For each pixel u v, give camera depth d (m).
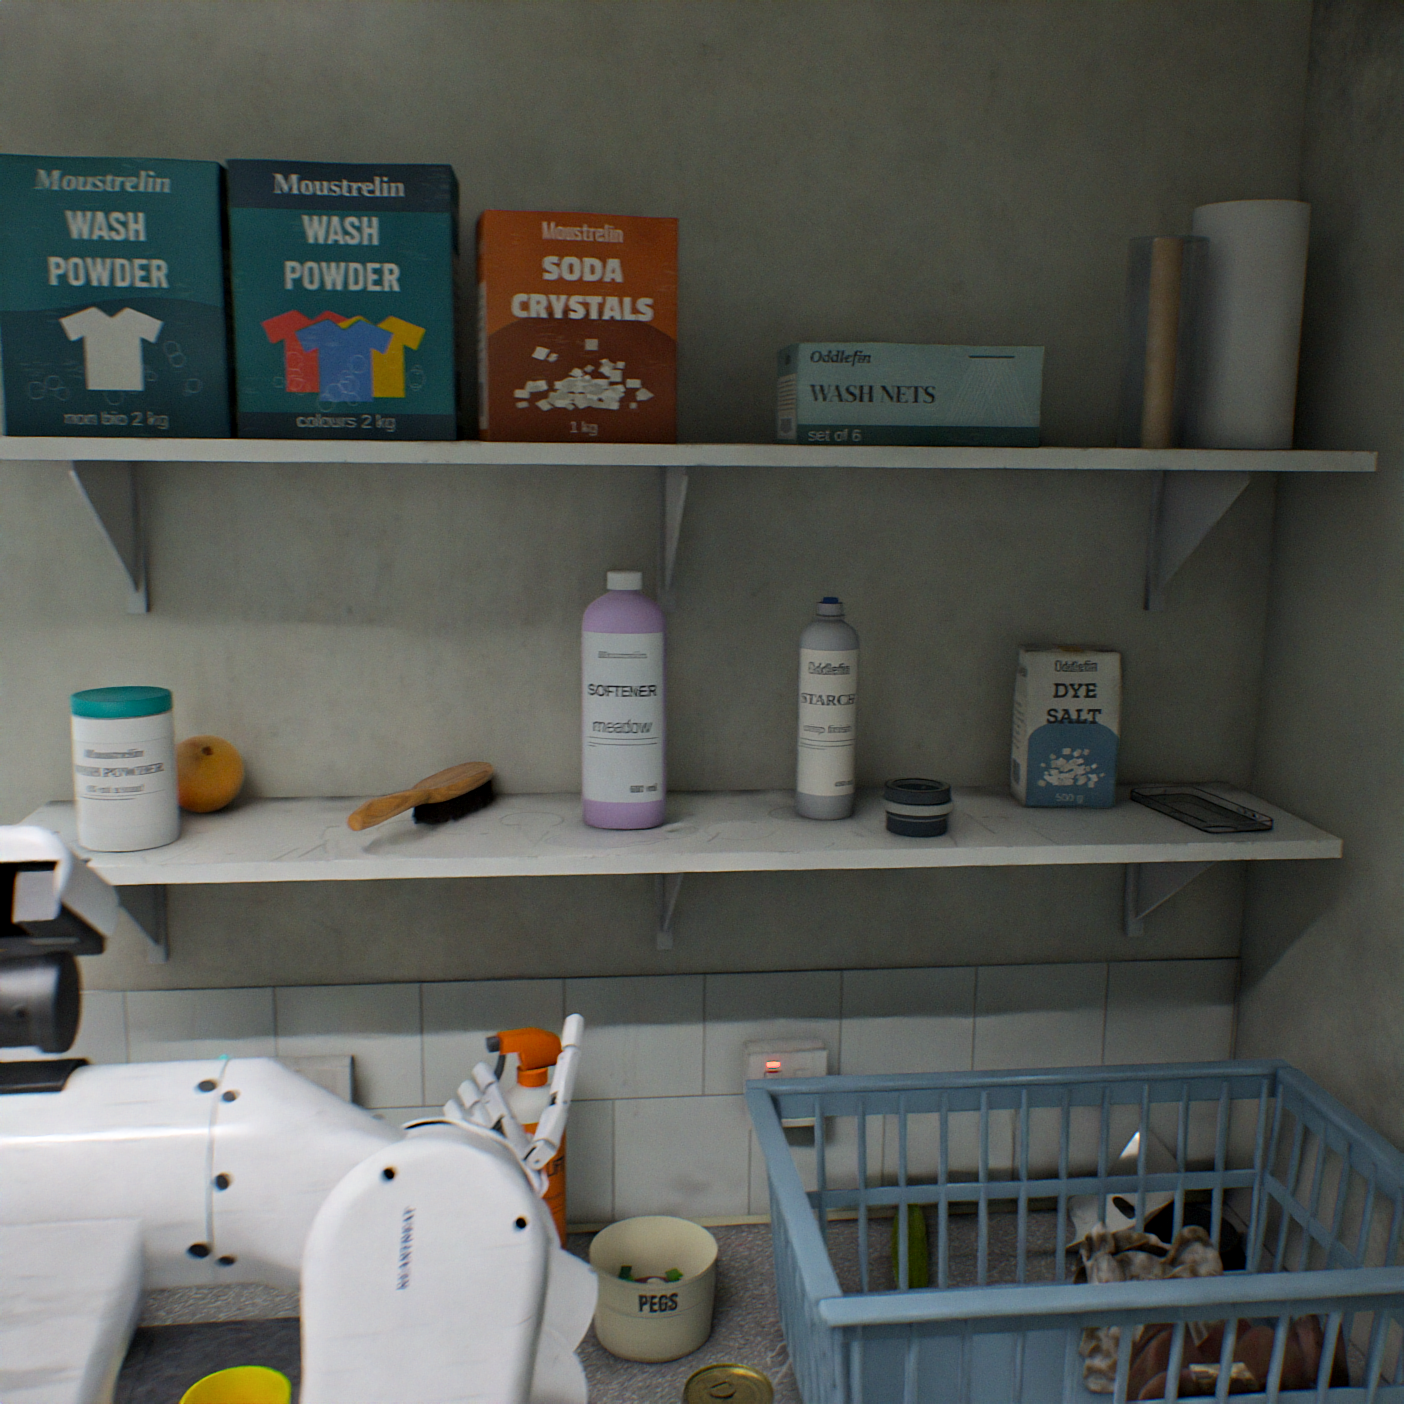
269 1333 1.428
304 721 1.509
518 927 1.572
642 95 1.441
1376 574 1.394
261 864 1.288
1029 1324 1.095
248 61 1.396
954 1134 1.662
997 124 1.484
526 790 1.547
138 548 1.446
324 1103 0.699
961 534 1.552
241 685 1.496
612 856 1.322
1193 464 1.320
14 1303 0.647
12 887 0.710
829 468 1.525
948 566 1.557
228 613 1.482
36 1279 0.648
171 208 1.276
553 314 1.282
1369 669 1.407
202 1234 0.659
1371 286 1.398
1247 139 1.514
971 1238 1.621
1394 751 1.367
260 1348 1.405
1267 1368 1.245
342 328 1.296
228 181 1.266
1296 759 1.544
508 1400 0.643
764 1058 1.581
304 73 1.403
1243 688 1.617
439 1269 0.648
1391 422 1.368
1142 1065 1.484
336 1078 1.532
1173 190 1.515
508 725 1.533
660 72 1.439
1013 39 1.471
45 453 1.209
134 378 1.296
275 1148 0.668
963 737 1.591
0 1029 0.670
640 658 1.375
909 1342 1.087
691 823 1.432
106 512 1.348
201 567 1.471
